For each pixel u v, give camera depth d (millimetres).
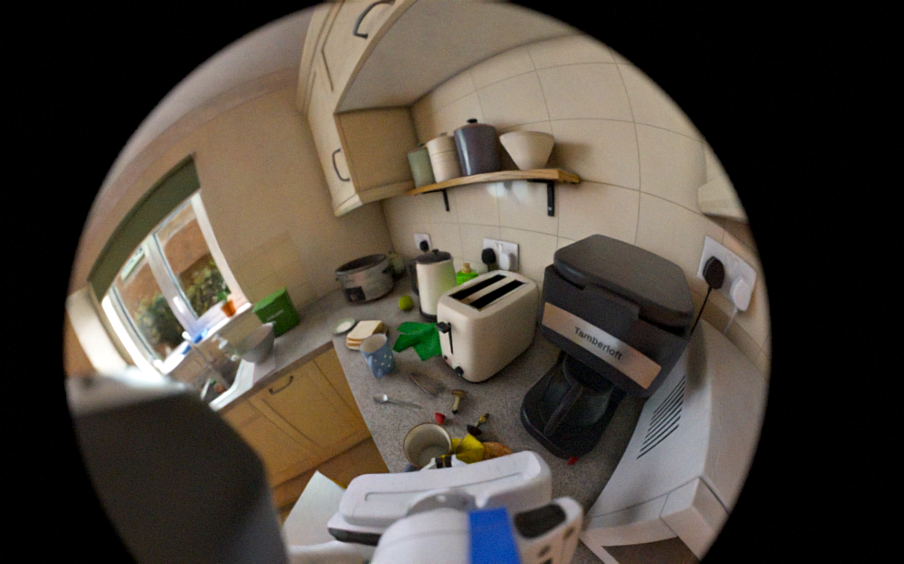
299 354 770
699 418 60
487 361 431
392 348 639
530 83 147
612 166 171
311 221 975
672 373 183
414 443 350
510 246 538
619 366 143
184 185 377
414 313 797
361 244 1212
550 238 415
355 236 1164
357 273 868
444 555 59
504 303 385
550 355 488
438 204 708
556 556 56
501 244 559
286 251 979
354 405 1088
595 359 170
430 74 229
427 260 596
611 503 146
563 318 190
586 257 169
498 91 216
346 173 545
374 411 488
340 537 109
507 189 431
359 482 179
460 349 436
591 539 137
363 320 849
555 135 221
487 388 467
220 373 931
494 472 157
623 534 83
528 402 369
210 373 894
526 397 379
